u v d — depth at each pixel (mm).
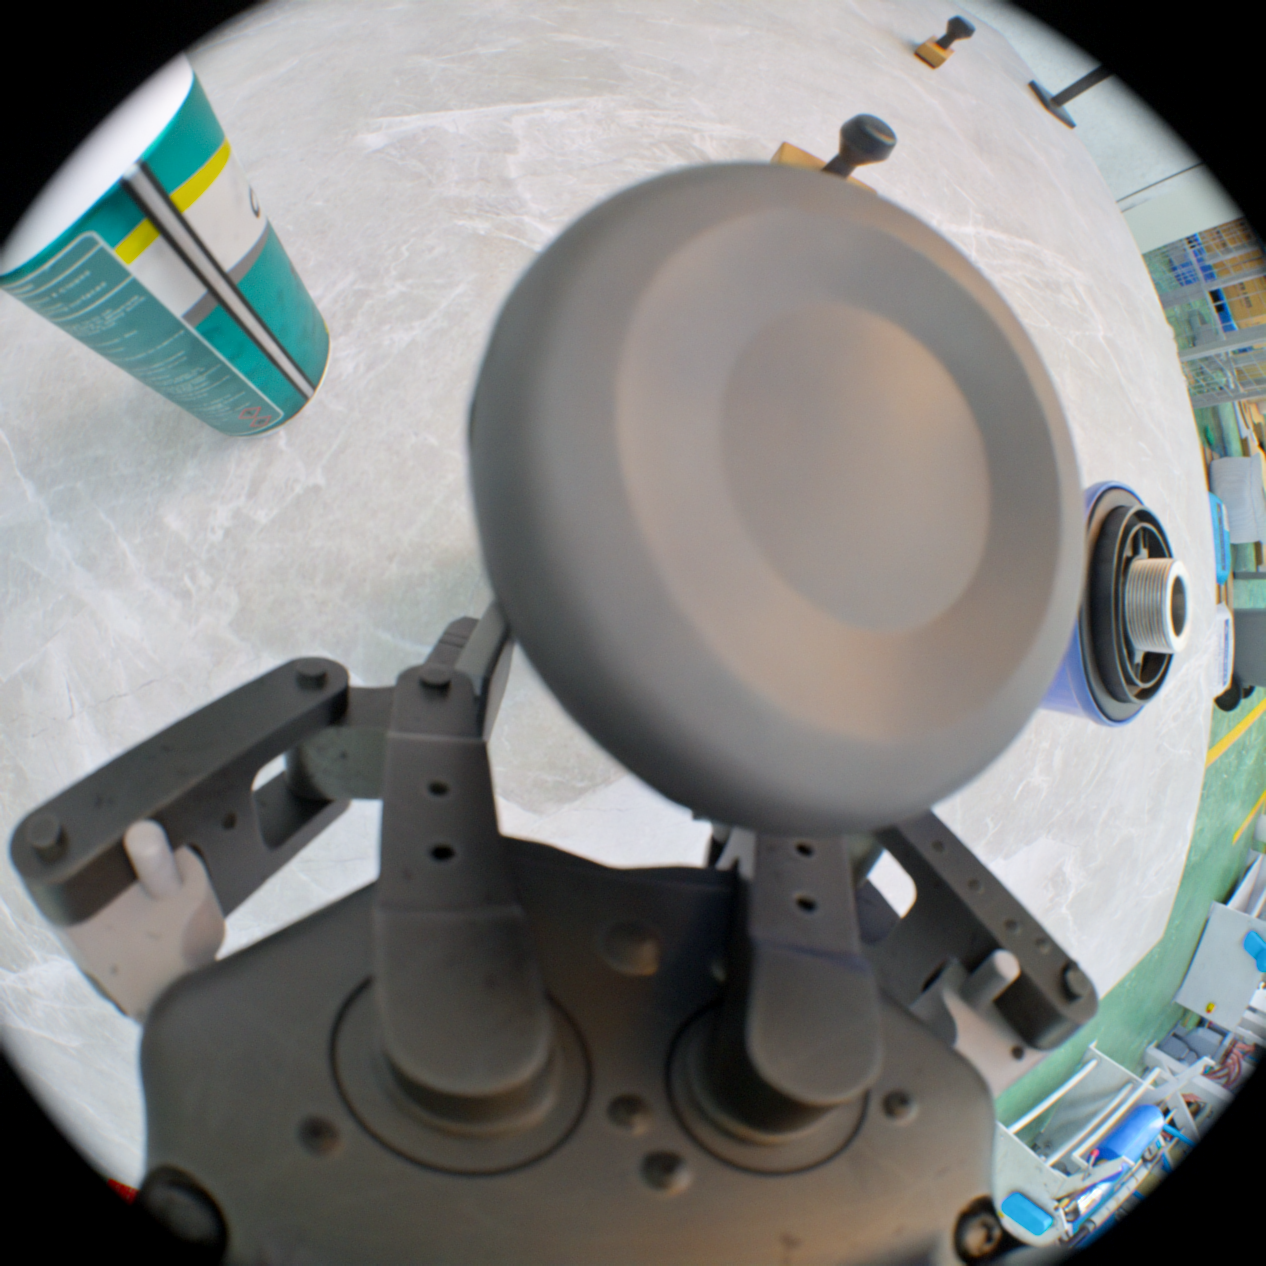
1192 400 1248
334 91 154
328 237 170
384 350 183
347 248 173
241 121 142
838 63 217
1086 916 320
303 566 184
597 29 181
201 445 168
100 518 157
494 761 206
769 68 207
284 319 126
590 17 178
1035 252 262
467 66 169
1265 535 1114
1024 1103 1622
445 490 194
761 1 199
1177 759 345
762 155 211
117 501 159
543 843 61
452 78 169
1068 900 307
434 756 59
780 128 212
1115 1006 1751
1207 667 356
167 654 171
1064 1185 970
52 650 153
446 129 174
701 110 201
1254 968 1527
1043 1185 1069
